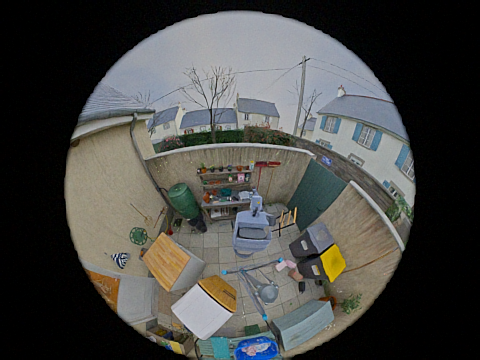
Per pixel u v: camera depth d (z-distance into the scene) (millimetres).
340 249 792
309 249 1104
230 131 6288
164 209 1924
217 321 258
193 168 1666
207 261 1509
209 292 512
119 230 533
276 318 510
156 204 1629
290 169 2070
